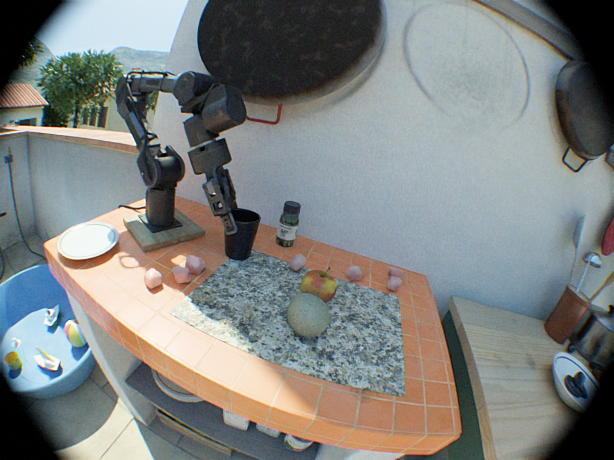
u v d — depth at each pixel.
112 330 0.294
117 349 0.509
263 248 0.572
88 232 0.407
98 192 0.859
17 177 1.016
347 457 0.312
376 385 0.288
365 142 0.564
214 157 0.407
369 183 0.594
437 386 0.291
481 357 0.365
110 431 0.537
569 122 0.317
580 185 0.396
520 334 0.441
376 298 0.486
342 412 0.244
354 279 0.523
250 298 0.405
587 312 0.370
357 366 0.317
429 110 0.497
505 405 0.244
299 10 0.404
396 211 0.599
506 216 0.519
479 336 0.428
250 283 0.442
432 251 0.607
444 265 0.610
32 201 1.251
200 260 0.427
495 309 0.543
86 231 0.407
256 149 0.632
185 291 0.377
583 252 0.445
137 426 0.631
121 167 0.773
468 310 0.521
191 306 0.349
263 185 0.661
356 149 0.574
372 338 0.377
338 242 0.663
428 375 0.312
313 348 0.336
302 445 0.475
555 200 0.449
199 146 0.409
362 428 0.224
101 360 0.469
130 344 0.287
